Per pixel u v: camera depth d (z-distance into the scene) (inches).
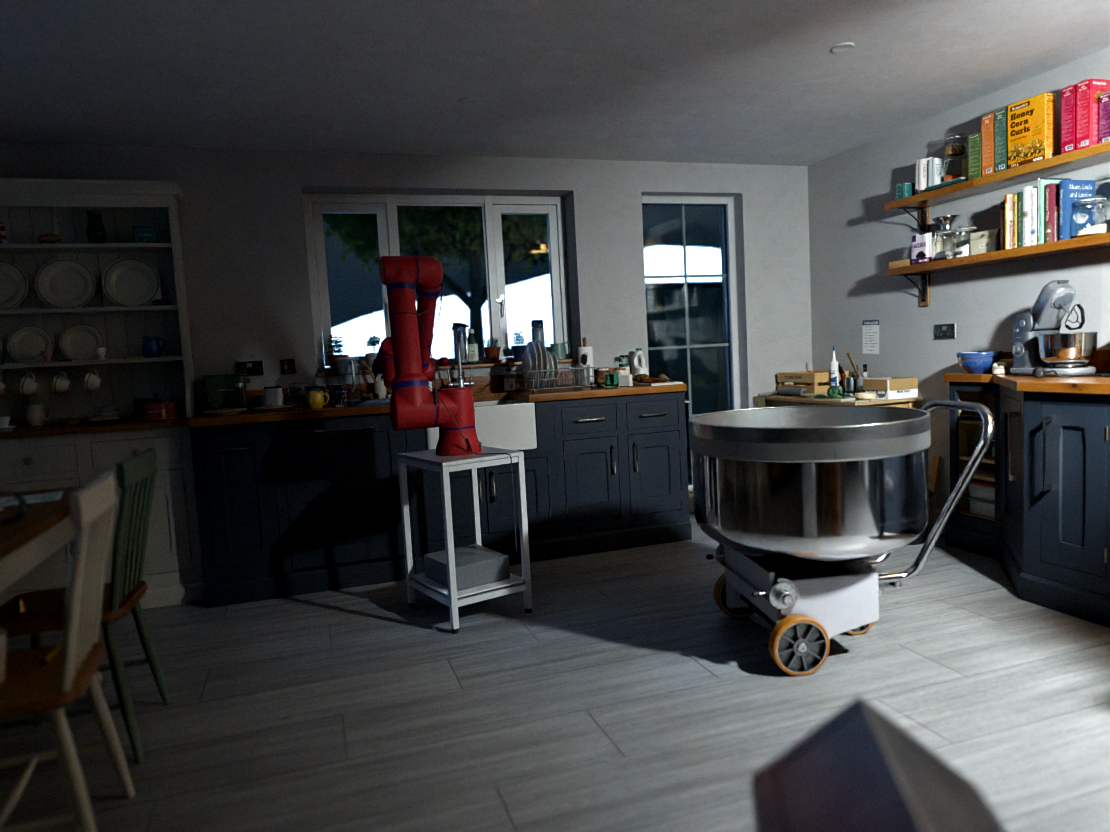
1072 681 95.77
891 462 96.64
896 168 176.89
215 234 162.00
